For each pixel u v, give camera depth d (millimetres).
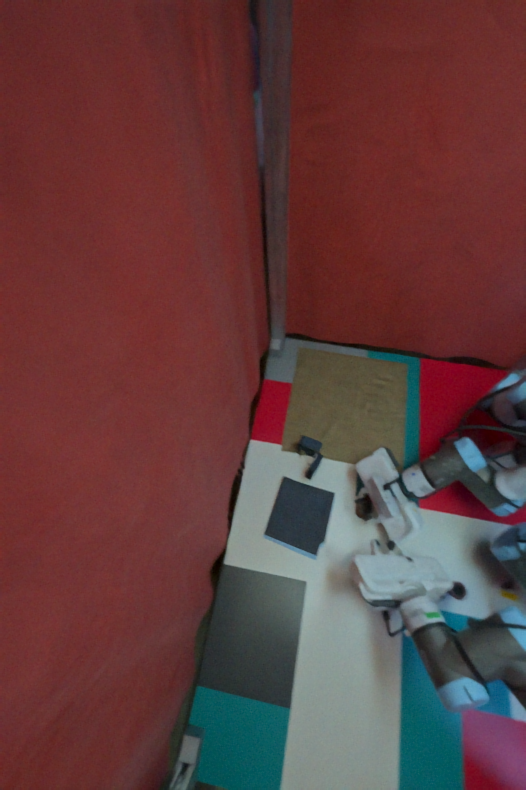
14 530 156
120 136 181
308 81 418
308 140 475
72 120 153
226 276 441
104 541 235
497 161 453
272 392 798
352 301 721
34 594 178
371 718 553
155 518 298
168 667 454
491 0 334
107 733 291
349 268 647
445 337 764
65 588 204
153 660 389
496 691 565
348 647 593
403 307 717
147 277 237
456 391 792
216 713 559
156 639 365
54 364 157
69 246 167
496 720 550
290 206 562
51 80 139
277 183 494
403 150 459
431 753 534
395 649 590
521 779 521
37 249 146
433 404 779
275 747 540
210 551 566
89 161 167
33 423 146
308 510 679
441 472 520
